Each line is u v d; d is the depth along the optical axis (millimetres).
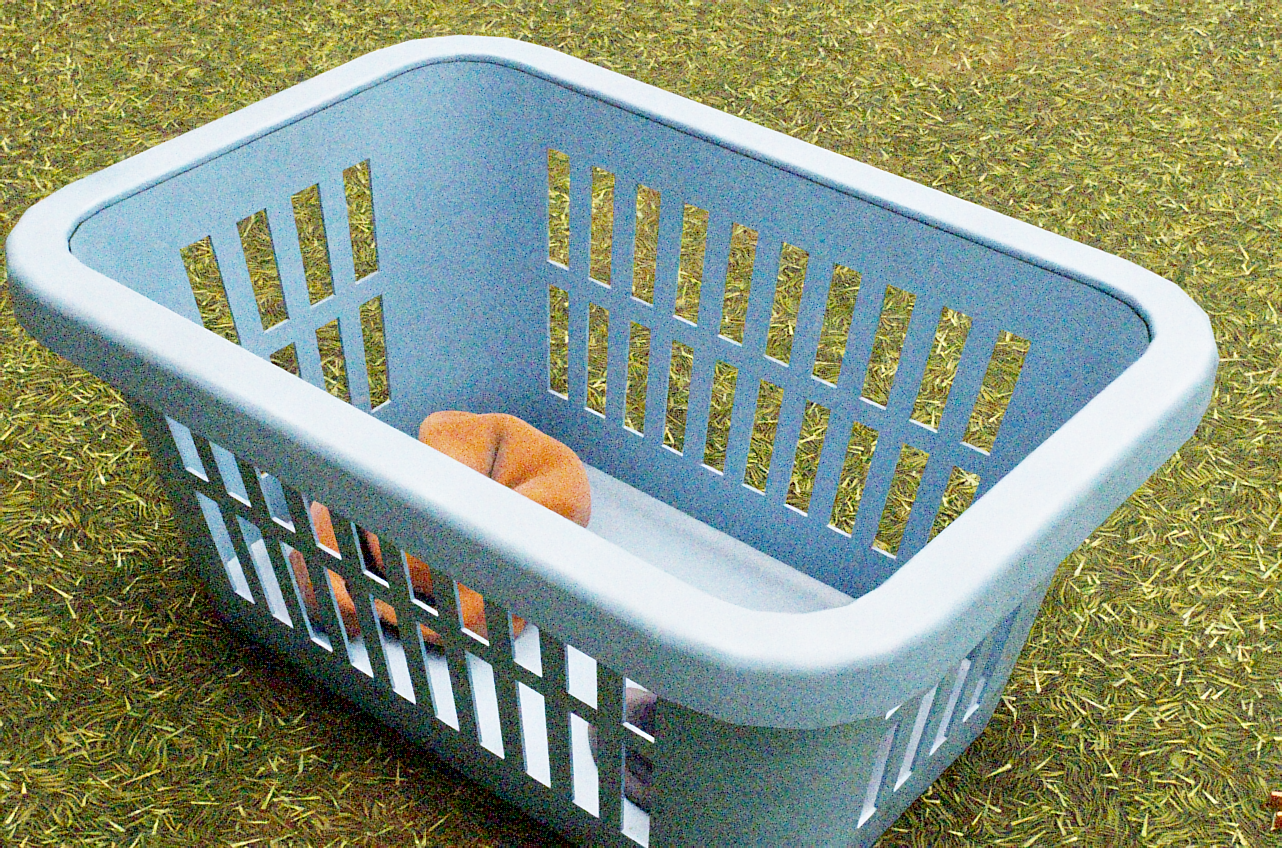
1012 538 831
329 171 1180
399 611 990
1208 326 974
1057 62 1818
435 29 1857
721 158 1136
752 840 911
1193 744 1088
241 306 1154
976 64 1812
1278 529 1247
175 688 1111
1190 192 1615
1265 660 1145
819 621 784
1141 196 1608
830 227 1103
